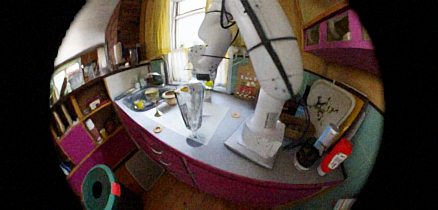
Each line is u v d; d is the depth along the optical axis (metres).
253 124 0.281
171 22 0.664
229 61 0.581
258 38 0.098
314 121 0.325
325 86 0.314
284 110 0.479
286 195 0.213
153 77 1.030
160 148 0.392
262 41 0.091
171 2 0.519
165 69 0.890
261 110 0.242
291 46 0.082
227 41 0.228
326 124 0.240
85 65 0.845
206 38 0.230
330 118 0.227
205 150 0.297
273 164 0.239
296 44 0.081
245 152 0.276
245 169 0.236
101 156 0.441
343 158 0.083
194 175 0.389
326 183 0.107
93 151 0.349
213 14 0.185
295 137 0.305
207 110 0.519
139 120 0.400
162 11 0.490
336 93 0.222
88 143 0.308
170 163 0.458
